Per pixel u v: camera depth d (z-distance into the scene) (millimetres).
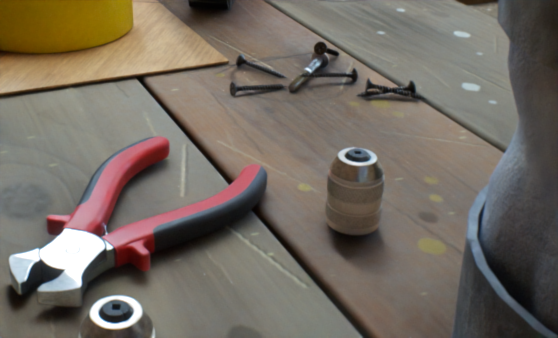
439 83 512
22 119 462
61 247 328
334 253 345
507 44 575
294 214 373
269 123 458
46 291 305
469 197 387
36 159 420
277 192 390
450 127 455
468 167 413
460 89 503
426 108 477
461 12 639
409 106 479
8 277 330
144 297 319
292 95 493
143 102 484
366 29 603
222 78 517
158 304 315
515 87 181
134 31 587
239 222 367
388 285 326
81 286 307
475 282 190
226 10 640
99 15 553
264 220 374
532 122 176
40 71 519
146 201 383
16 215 372
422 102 485
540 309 174
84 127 453
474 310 191
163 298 318
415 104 482
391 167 413
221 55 545
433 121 461
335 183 347
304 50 562
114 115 468
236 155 424
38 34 541
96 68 523
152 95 504
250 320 307
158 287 324
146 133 447
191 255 344
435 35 591
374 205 348
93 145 434
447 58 550
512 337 176
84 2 543
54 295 306
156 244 339
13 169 410
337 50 562
